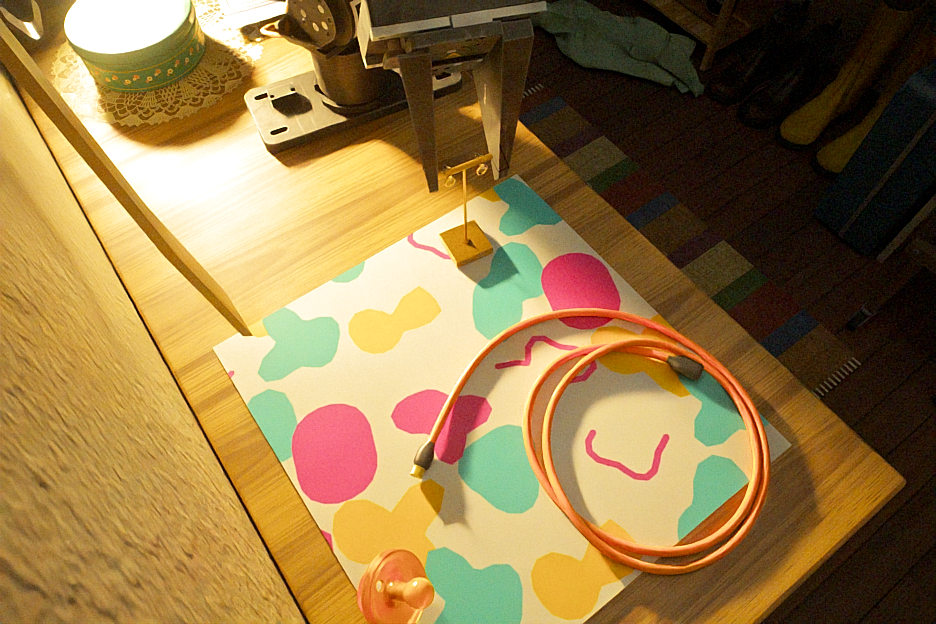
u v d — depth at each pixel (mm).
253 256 509
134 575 180
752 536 399
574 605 379
